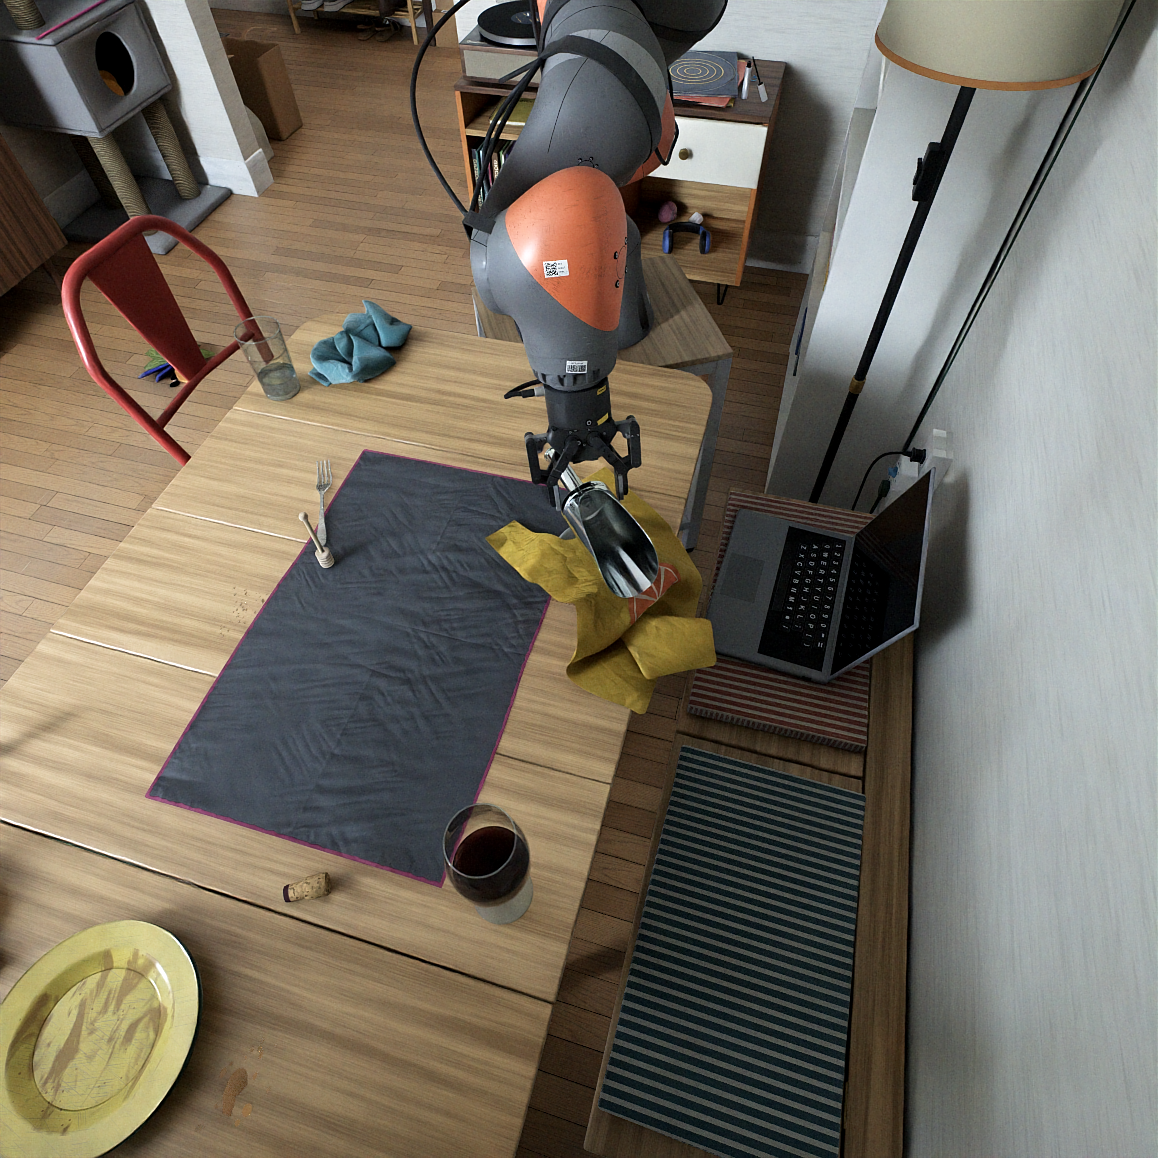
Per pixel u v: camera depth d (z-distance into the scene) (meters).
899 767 1.170
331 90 3.792
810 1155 0.861
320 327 1.380
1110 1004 0.594
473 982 0.738
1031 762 0.810
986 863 0.862
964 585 1.142
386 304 2.686
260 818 0.838
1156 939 0.559
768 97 2.092
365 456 1.176
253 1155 0.661
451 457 1.173
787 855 1.060
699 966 0.978
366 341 1.290
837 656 1.205
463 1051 0.705
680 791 1.118
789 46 2.215
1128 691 0.663
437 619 0.992
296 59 4.039
